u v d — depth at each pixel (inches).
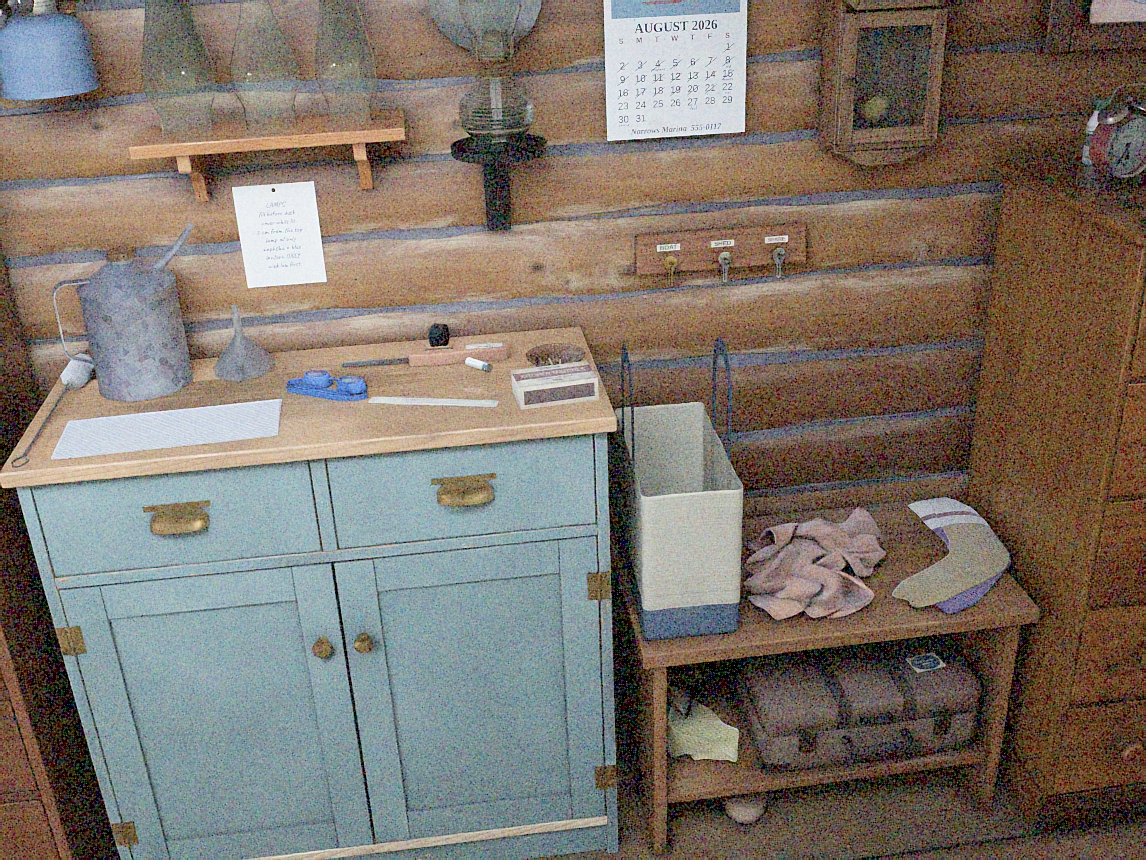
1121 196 72.22
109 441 68.43
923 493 92.97
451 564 72.78
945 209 82.87
